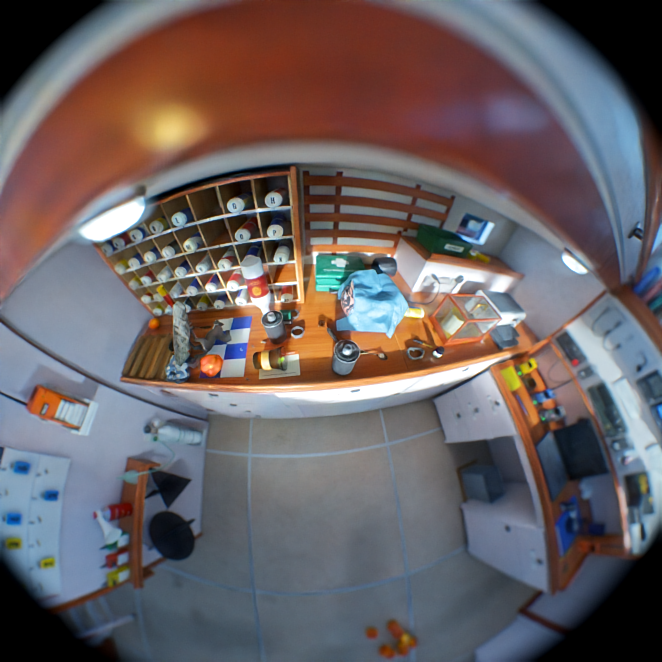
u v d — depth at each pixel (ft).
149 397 2.093
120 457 1.143
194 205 1.200
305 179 1.949
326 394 1.977
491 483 2.150
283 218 1.712
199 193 1.229
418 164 0.473
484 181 0.174
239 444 3.462
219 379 1.690
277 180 1.570
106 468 0.873
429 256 2.231
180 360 1.458
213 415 3.857
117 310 1.593
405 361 1.899
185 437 2.369
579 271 0.542
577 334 1.112
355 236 2.814
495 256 2.992
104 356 1.338
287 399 2.068
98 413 1.039
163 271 1.641
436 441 3.473
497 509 1.470
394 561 1.670
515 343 2.030
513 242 2.476
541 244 1.782
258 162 0.778
